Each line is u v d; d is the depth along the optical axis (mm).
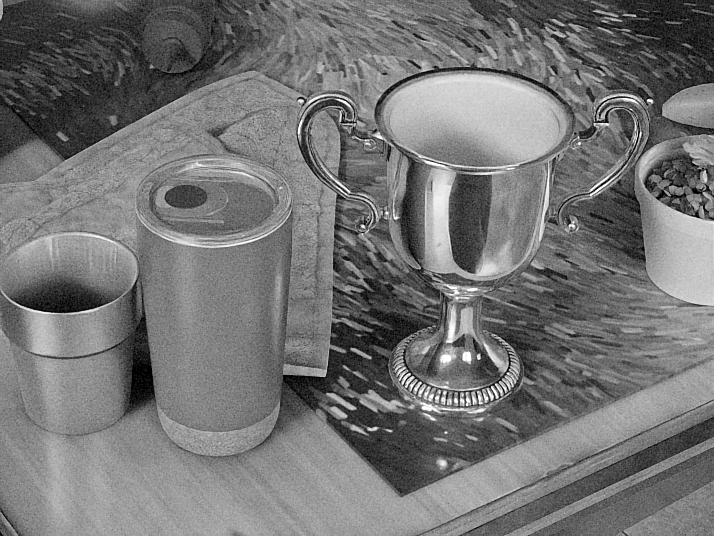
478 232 991
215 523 1001
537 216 1005
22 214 1224
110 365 1032
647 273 1198
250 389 1014
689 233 1127
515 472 1041
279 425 1069
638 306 1168
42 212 1179
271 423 1048
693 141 1200
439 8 1491
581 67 1418
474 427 1068
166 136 1251
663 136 1338
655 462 1091
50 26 1448
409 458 1044
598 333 1144
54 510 1006
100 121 1333
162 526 998
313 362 1105
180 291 967
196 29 1366
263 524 1001
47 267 1063
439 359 1080
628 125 1349
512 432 1065
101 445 1050
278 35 1446
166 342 997
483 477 1037
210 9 1405
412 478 1030
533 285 1183
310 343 1121
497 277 1017
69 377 1025
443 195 981
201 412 1017
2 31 1439
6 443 1049
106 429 1062
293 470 1037
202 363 995
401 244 1023
